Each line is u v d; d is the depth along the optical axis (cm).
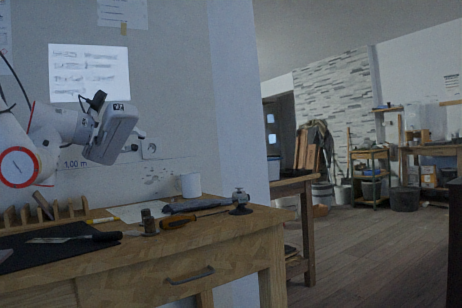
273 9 307.5
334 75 512.5
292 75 602.0
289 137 930.1
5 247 59.8
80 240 63.9
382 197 385.2
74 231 72.2
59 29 98.5
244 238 71.0
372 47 454.2
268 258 75.0
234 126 139.5
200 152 129.7
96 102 71.2
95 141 72.3
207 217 80.4
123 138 72.1
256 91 146.9
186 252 62.7
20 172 48.6
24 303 46.8
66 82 100.2
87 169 104.3
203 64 131.0
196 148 128.7
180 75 124.9
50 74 97.1
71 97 101.2
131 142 113.4
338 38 415.0
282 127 950.2
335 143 527.3
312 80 558.7
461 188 102.5
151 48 117.9
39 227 79.7
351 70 479.8
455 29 341.8
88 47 104.3
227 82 137.8
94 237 61.5
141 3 115.2
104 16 107.2
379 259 218.5
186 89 126.4
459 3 293.0
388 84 438.9
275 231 78.3
